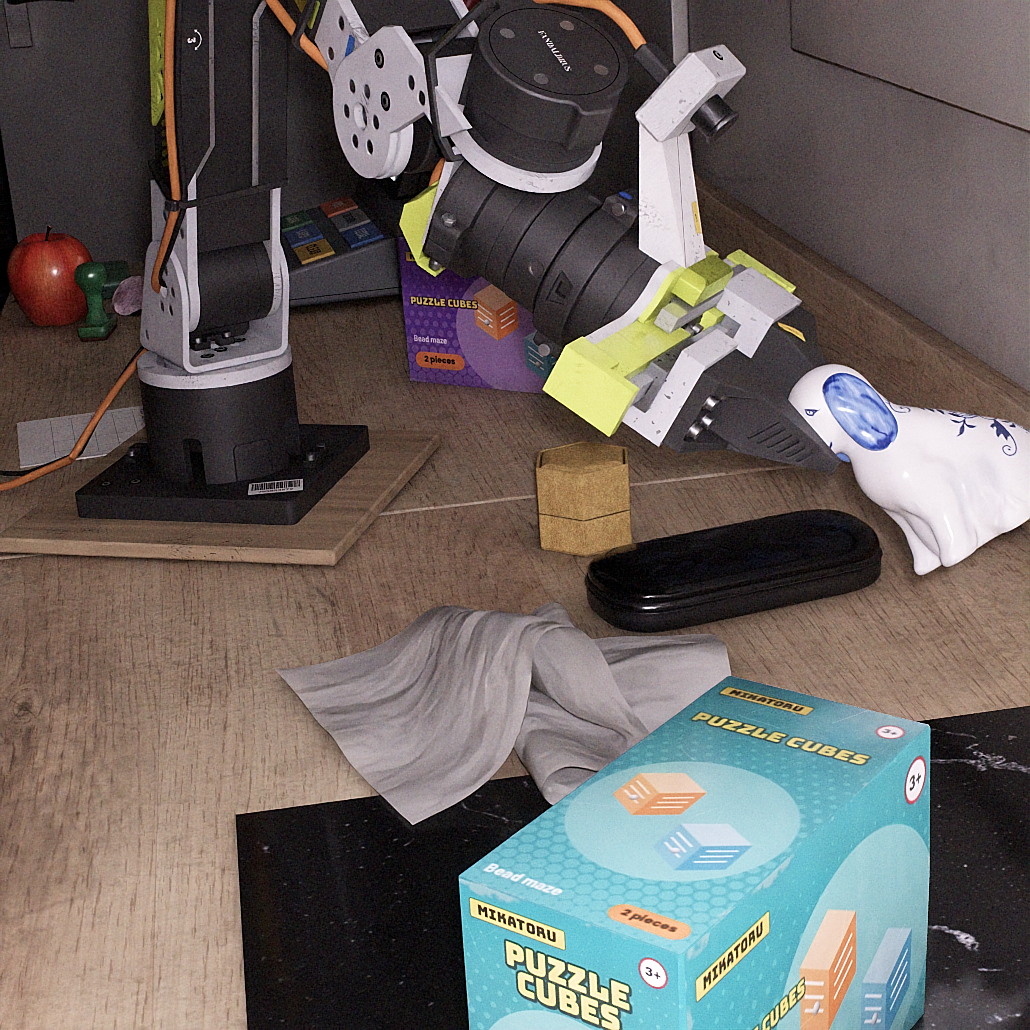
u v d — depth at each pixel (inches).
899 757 22.53
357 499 44.05
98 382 56.65
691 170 30.10
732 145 63.49
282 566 41.52
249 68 40.04
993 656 35.00
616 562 37.46
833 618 37.07
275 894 28.52
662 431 28.77
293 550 41.26
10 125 136.94
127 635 38.44
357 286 63.17
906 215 47.96
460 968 26.38
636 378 28.18
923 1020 24.58
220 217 41.57
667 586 36.63
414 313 53.73
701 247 30.32
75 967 27.16
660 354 28.85
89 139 137.96
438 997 25.75
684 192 29.82
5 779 32.80
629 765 22.69
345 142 32.78
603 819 21.51
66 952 27.54
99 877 29.49
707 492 44.30
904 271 48.58
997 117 39.77
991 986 25.19
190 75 39.17
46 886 29.33
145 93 137.28
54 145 137.81
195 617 39.11
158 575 41.47
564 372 27.64
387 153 31.50
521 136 28.83
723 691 24.42
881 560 39.72
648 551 37.84
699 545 37.97
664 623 36.69
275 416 44.13
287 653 37.11
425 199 31.30
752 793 21.86
